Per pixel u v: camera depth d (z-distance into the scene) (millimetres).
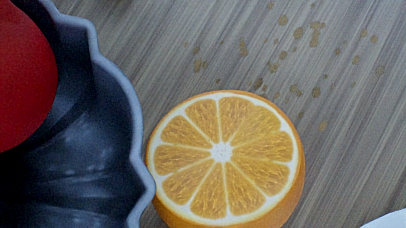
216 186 332
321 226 401
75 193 398
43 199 388
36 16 361
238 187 330
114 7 433
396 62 429
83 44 350
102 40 427
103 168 394
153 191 307
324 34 433
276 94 420
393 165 412
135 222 304
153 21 432
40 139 402
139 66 423
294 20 435
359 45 431
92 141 403
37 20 367
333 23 435
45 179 391
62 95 406
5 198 358
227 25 432
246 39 430
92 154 402
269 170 334
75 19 328
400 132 417
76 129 402
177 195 331
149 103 417
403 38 434
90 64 380
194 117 360
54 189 393
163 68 424
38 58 301
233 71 424
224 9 435
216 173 336
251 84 422
